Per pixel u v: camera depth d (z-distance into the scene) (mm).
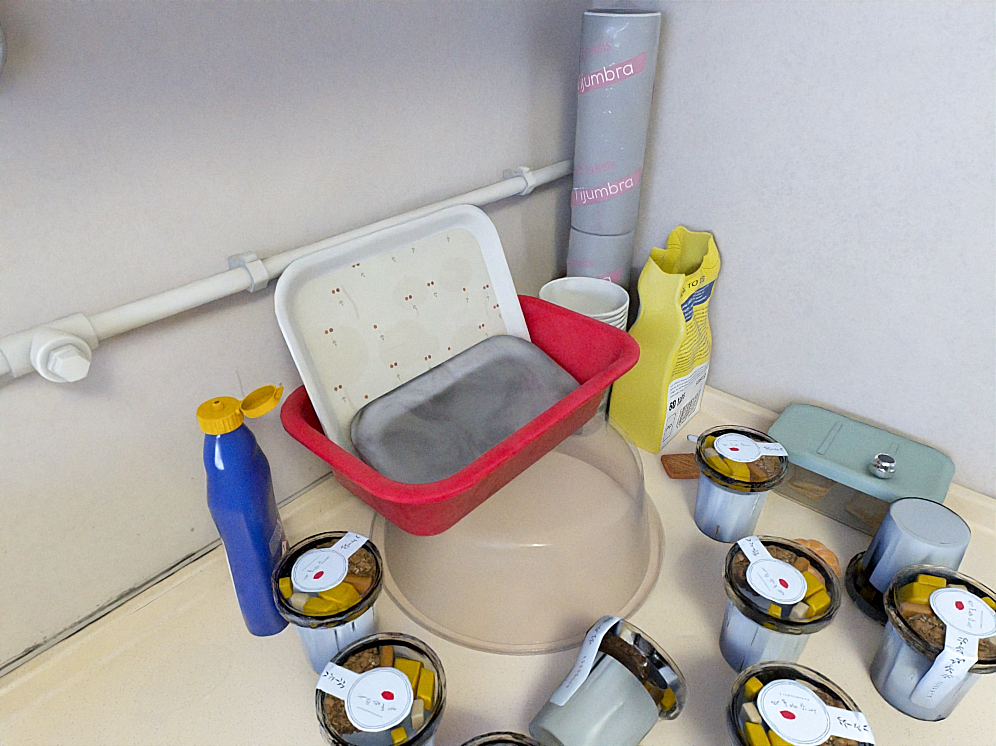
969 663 508
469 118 756
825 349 827
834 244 769
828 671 615
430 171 740
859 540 752
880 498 715
